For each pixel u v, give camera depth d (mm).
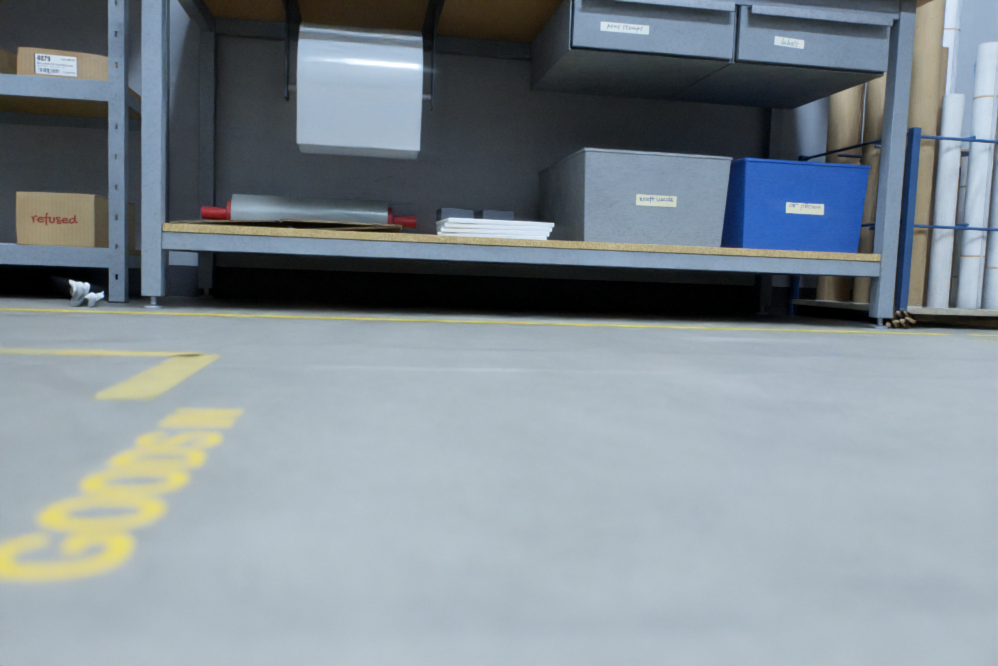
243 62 2604
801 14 2082
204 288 2586
